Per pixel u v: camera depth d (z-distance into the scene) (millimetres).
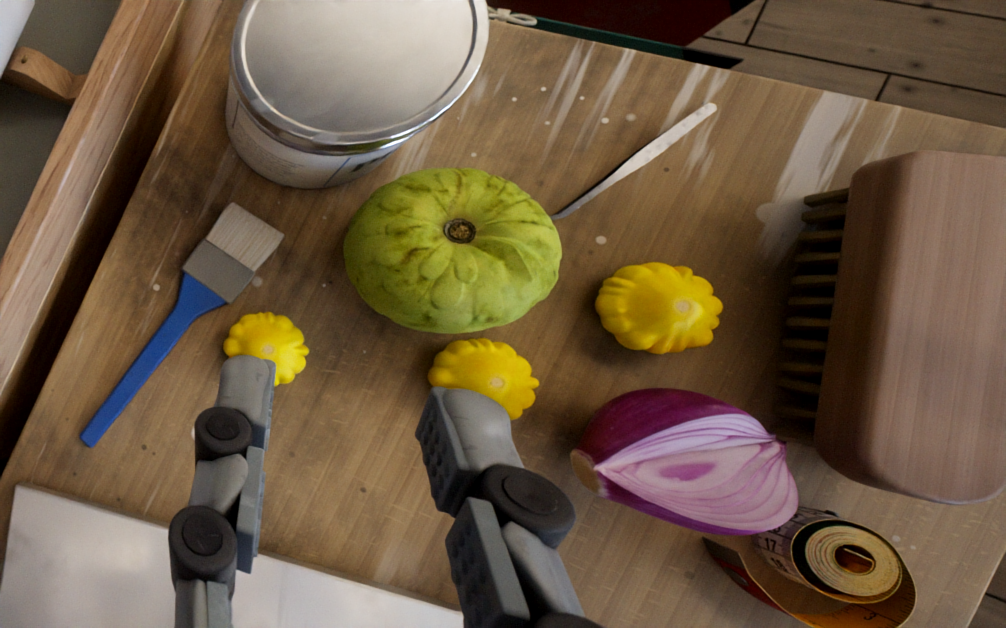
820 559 243
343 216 344
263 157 326
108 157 403
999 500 240
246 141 329
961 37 884
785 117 281
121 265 388
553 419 295
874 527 251
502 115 323
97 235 494
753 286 276
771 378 270
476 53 245
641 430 244
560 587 78
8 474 394
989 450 215
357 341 332
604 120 307
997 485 213
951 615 240
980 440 217
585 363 294
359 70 261
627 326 276
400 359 323
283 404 340
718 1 519
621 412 256
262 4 281
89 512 357
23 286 351
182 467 355
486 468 93
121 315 382
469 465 94
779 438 264
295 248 351
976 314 222
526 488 88
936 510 246
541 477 89
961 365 221
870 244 240
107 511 355
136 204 390
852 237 247
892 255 232
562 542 287
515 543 82
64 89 404
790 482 230
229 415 111
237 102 304
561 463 292
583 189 305
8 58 396
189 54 520
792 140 279
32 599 362
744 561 264
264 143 305
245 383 119
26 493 373
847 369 238
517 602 76
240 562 98
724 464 240
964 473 217
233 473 101
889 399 226
